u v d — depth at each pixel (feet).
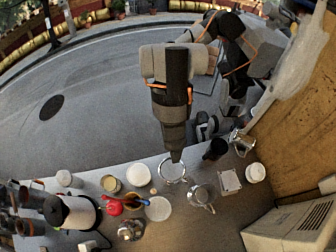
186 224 1.475
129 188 1.755
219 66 2.618
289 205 1.128
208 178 1.854
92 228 1.292
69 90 7.134
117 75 7.758
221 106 2.732
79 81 7.622
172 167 1.562
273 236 0.736
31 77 9.071
